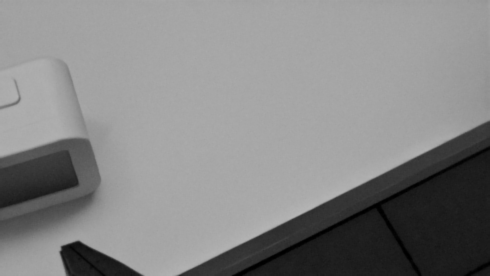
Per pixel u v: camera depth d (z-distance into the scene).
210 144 0.649
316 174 0.641
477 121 0.653
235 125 0.653
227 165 0.644
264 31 0.677
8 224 0.631
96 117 0.656
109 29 0.678
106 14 0.682
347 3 0.684
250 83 0.663
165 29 0.678
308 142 0.649
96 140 0.650
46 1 0.686
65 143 0.577
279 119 0.654
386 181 0.655
